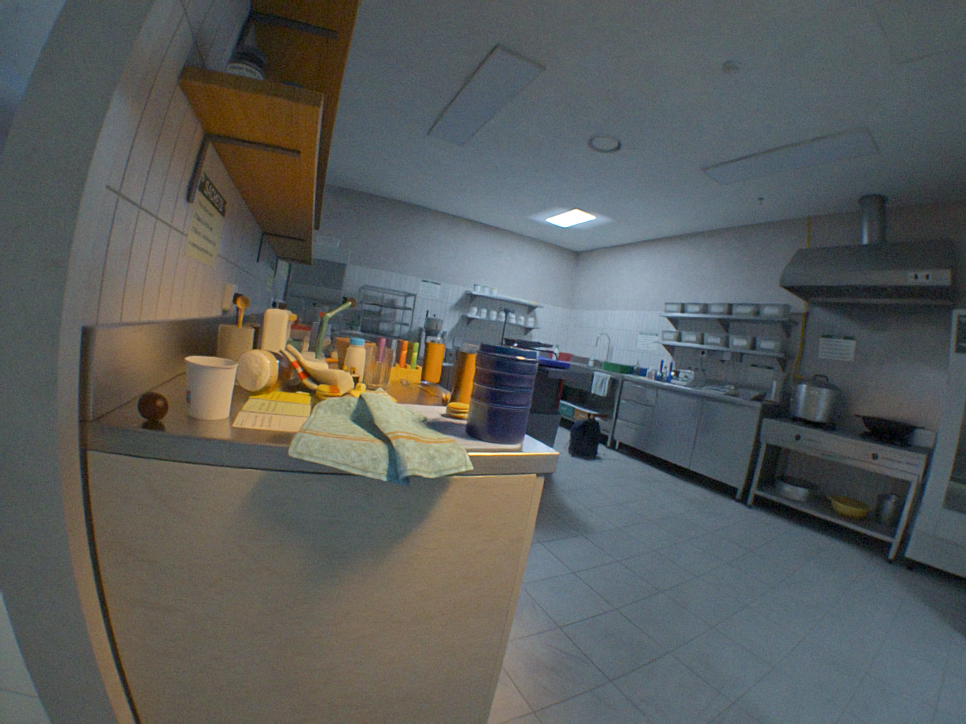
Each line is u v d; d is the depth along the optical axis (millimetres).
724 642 1126
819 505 2226
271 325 861
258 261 1477
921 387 1934
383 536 482
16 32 1190
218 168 709
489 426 585
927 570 1398
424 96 2406
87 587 289
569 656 1083
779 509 2570
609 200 3771
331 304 2592
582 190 3656
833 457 2037
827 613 1215
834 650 972
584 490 2774
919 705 581
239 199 964
